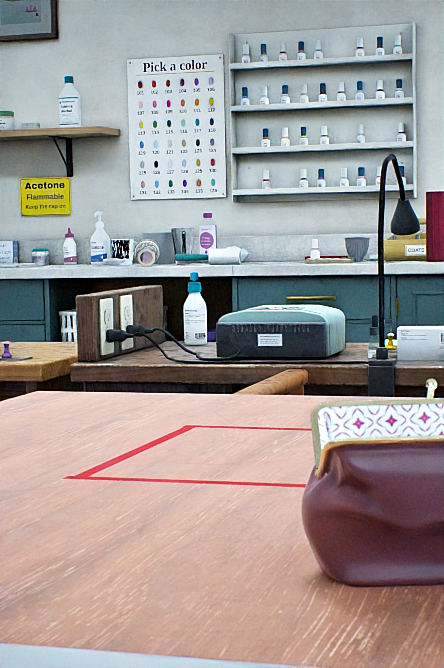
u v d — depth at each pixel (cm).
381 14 467.6
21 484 138.8
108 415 188.5
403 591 95.5
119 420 183.3
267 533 114.3
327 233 479.0
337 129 474.4
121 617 90.6
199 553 107.8
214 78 484.5
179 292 493.2
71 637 86.5
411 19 465.0
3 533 116.5
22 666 85.3
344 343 288.6
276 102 479.4
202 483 137.0
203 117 486.8
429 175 467.7
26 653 85.2
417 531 95.2
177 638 85.7
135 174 495.5
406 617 89.2
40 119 504.6
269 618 89.6
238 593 95.9
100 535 114.9
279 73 478.3
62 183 503.9
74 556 107.8
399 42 462.8
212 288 489.7
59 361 285.7
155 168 493.2
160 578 100.4
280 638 85.3
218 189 487.5
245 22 480.7
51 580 100.6
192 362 270.0
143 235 481.3
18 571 103.5
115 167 498.2
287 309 275.4
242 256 470.2
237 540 112.0
